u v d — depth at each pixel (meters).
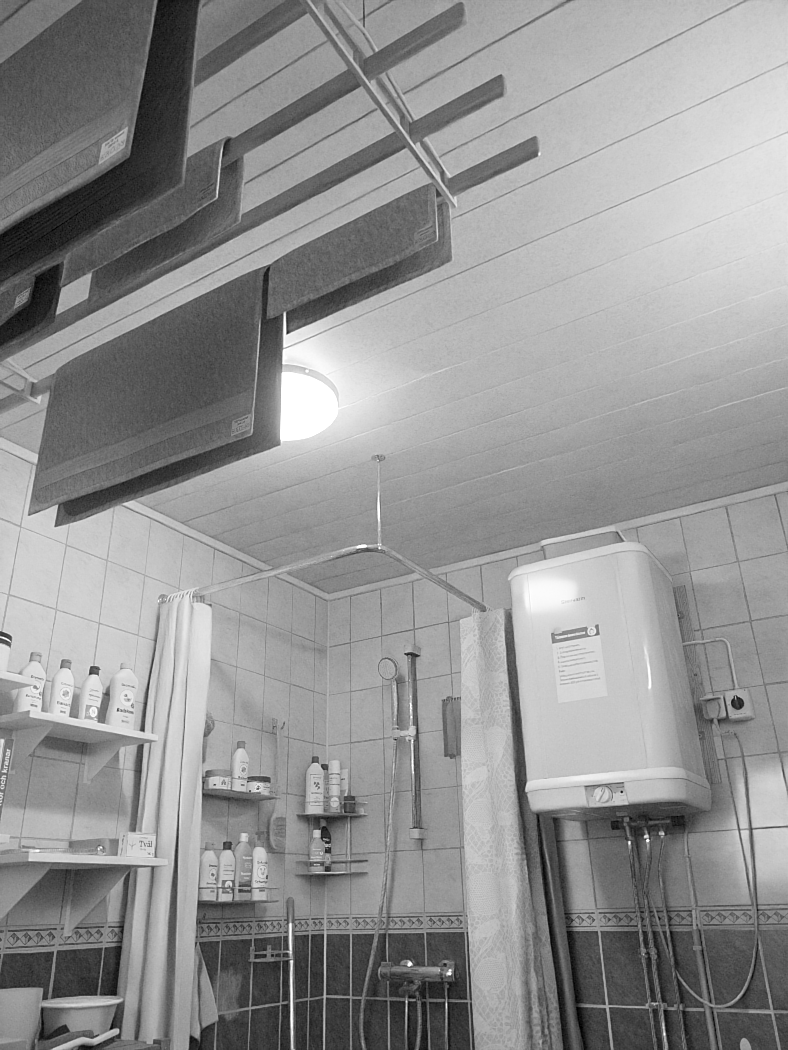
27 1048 1.844
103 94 0.809
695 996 2.316
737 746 2.508
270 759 2.990
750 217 1.653
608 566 2.465
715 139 1.482
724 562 2.721
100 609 2.498
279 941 2.806
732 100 1.410
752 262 1.770
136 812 2.430
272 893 2.833
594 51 1.323
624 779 2.221
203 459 1.309
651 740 2.227
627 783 2.217
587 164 1.525
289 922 2.834
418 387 2.166
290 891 2.912
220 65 0.988
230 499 2.727
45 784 2.200
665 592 2.570
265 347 1.325
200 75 1.000
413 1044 2.709
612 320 1.935
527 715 2.444
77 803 2.270
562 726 2.369
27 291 1.238
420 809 2.988
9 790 2.110
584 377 2.143
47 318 1.272
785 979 2.243
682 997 2.356
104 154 0.762
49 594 2.355
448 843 2.886
